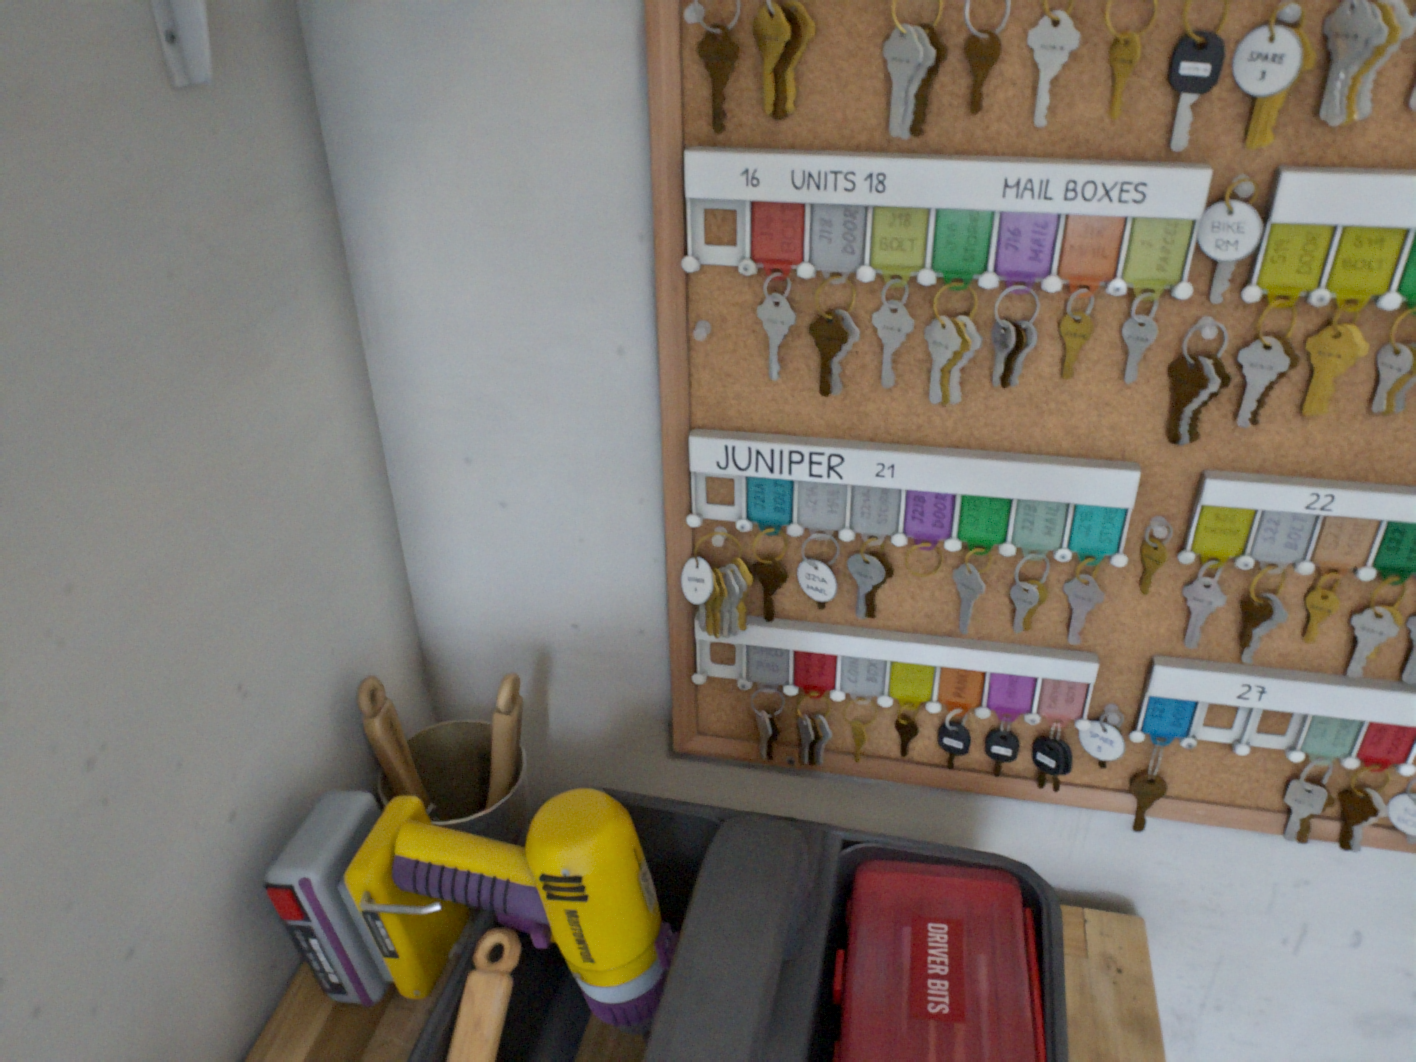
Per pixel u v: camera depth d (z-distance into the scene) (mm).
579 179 627
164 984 577
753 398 668
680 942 503
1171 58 527
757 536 709
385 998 754
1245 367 591
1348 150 533
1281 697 691
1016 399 635
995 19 534
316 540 682
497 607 811
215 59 544
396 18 600
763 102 567
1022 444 649
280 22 593
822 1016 664
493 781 758
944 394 633
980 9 533
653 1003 636
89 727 504
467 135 626
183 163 528
